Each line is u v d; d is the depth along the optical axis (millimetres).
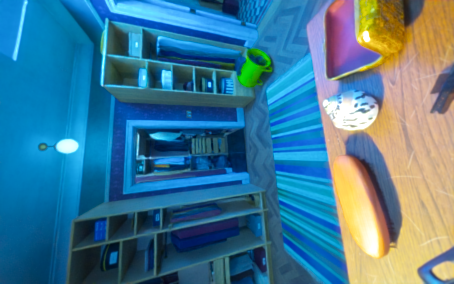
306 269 1451
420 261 221
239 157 3125
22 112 1369
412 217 228
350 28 305
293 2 1567
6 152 1240
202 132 3047
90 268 1661
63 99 1845
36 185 1490
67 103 1909
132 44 1988
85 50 2186
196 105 2598
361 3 186
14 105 1305
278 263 1882
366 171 264
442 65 200
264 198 2152
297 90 1525
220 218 1871
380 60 244
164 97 2171
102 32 2073
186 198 1947
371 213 242
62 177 1797
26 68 1410
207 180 2438
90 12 1786
